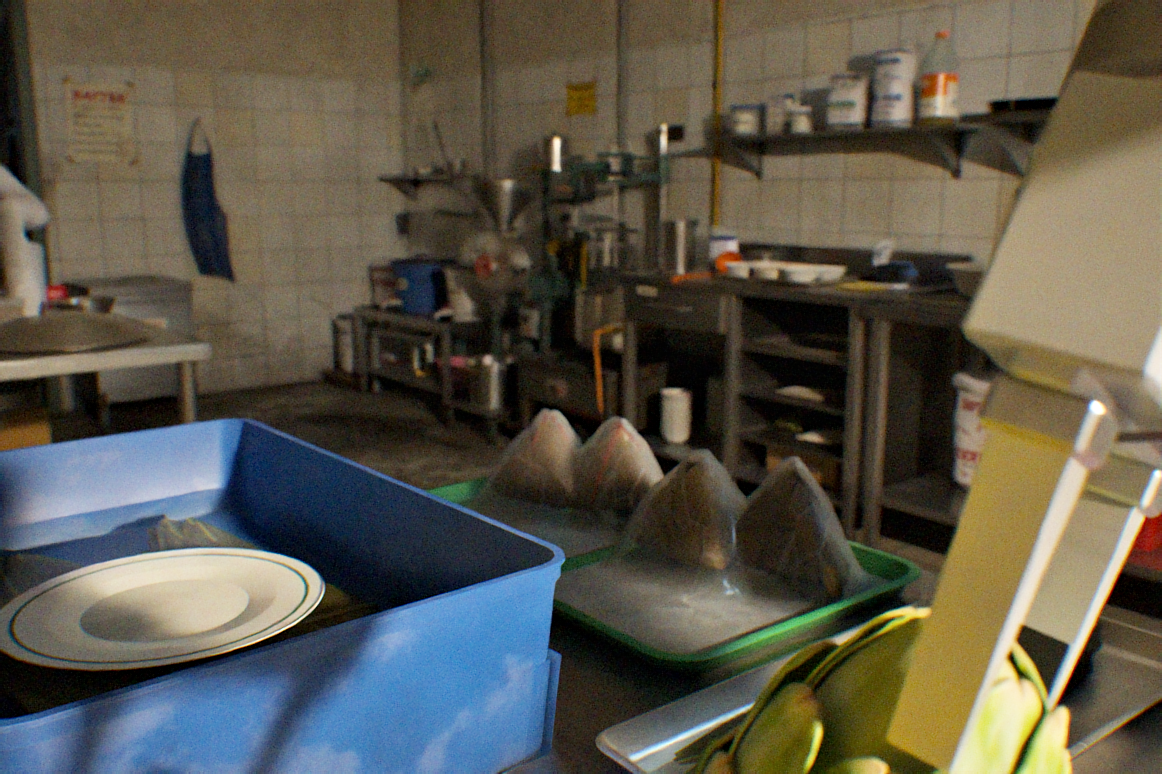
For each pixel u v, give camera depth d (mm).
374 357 5599
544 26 5013
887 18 3572
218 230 5504
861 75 3450
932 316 2856
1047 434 205
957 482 3135
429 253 6067
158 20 5207
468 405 4713
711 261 3907
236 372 5706
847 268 3785
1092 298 201
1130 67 239
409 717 563
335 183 5918
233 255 5607
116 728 458
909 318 2912
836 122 3574
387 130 6076
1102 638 790
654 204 4564
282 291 5808
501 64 5316
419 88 5944
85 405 5183
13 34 4819
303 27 5678
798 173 3939
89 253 5154
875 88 3465
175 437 950
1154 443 263
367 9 5896
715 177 4234
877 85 3452
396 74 6064
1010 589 211
